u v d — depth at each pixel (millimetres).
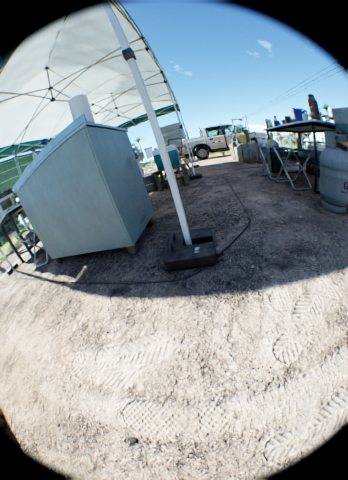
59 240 942
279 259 520
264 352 277
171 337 412
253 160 2714
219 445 106
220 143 6193
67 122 2268
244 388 220
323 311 268
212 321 416
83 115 439
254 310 396
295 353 229
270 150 1534
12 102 641
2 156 1247
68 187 678
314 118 510
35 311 659
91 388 287
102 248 893
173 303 522
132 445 129
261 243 639
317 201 777
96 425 175
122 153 789
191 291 548
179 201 596
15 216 1258
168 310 505
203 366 308
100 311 575
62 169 617
